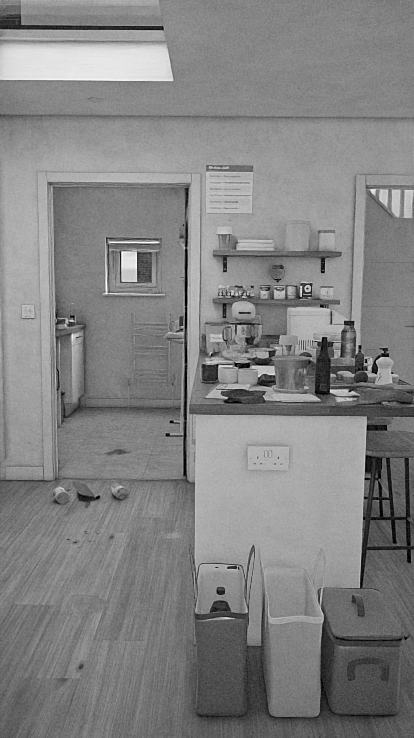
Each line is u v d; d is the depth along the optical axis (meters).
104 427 6.012
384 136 4.053
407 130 4.047
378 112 3.912
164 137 4.068
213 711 1.957
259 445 2.261
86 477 4.423
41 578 2.882
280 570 2.267
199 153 4.078
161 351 6.861
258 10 2.498
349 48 2.882
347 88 3.453
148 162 4.088
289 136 4.059
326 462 2.266
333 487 2.277
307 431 2.253
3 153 4.090
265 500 2.286
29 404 4.288
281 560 2.312
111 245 6.873
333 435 2.254
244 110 3.898
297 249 3.945
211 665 1.936
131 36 3.299
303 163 4.079
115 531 3.447
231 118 4.050
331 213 4.115
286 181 4.093
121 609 2.612
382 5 2.444
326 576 2.318
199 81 3.361
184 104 3.784
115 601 2.678
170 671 2.192
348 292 4.175
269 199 4.108
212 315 4.202
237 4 2.448
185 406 4.397
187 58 3.027
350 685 1.958
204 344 4.208
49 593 2.742
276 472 2.273
